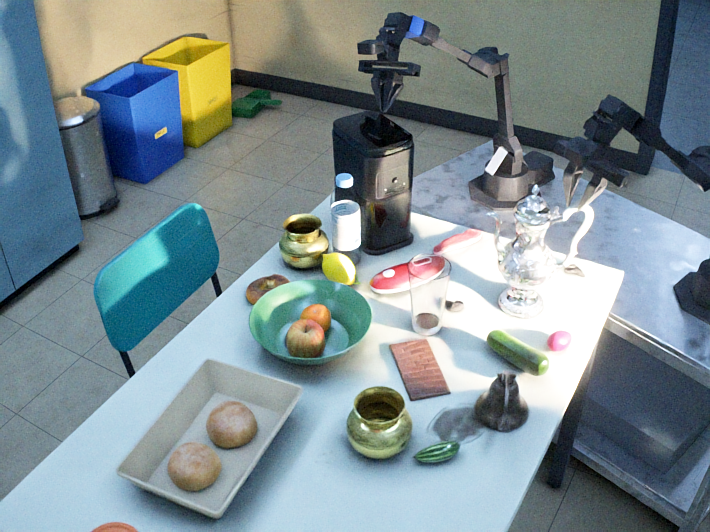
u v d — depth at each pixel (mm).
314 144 3859
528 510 2051
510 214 2121
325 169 3646
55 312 2821
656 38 3167
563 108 3589
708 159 1522
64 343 2675
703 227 3167
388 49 1725
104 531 1092
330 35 4034
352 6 3873
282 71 4322
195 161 3757
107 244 3187
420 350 1501
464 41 3667
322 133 3957
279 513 1203
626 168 3578
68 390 2480
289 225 1731
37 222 2849
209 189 3529
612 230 2044
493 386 1327
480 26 3582
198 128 3818
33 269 2892
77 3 3283
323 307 1542
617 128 1371
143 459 1255
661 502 1875
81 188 3267
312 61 4183
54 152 2832
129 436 1341
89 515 1194
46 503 1211
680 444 1895
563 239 2016
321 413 1383
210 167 3701
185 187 3552
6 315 2810
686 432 1927
